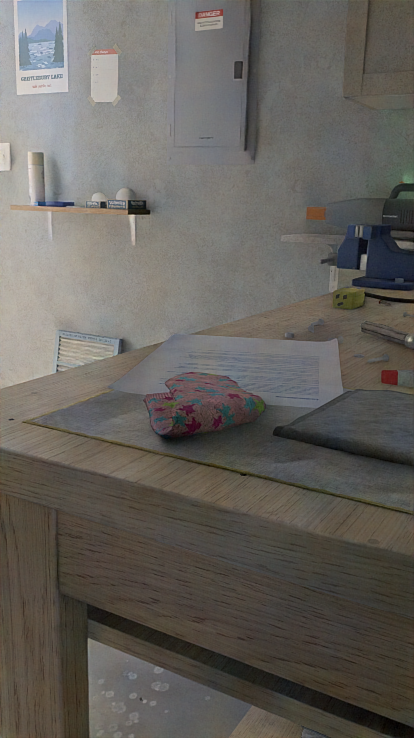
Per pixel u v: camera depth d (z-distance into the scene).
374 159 2.277
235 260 2.601
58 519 0.519
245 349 0.825
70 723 0.578
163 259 2.756
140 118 2.678
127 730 1.447
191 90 2.518
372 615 0.406
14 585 0.560
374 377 0.713
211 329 0.948
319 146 2.358
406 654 0.400
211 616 0.466
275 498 0.418
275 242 2.507
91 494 0.456
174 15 2.492
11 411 0.570
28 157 2.882
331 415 0.558
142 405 0.593
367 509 0.407
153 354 0.783
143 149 2.699
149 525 0.437
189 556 0.465
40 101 2.896
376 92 1.944
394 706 0.411
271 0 2.337
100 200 2.709
